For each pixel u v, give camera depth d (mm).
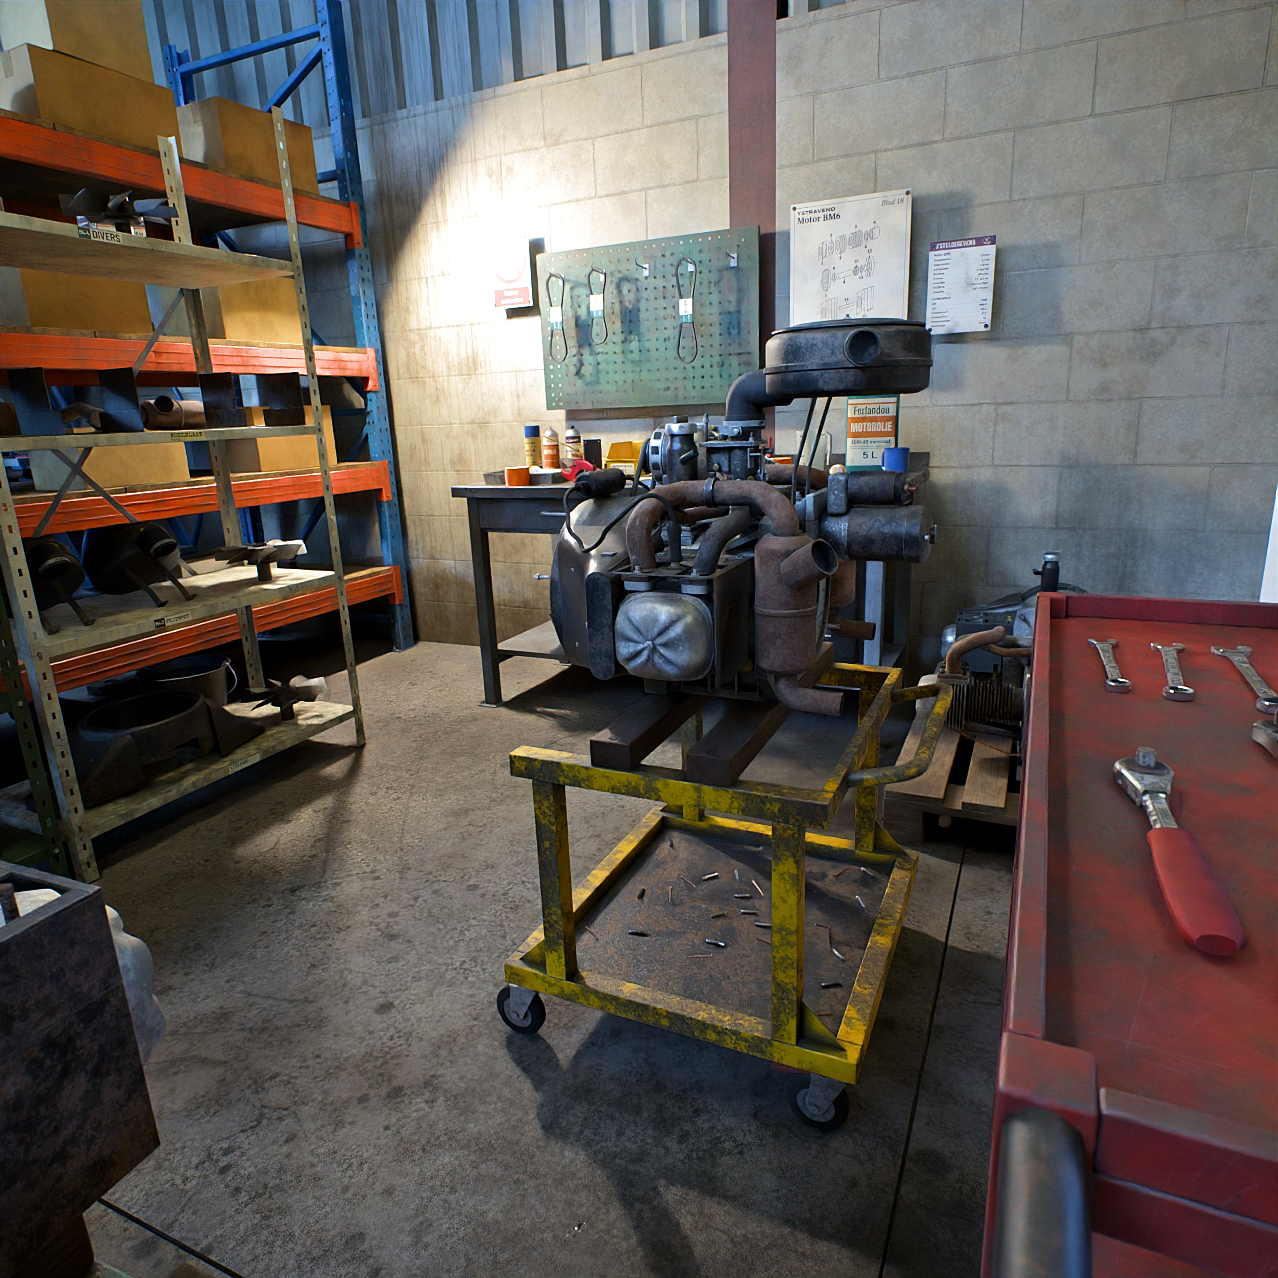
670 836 1979
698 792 1234
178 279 2608
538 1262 1139
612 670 1260
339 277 4009
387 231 3833
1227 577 2799
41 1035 406
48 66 2591
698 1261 1132
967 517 3094
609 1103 1396
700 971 1500
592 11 3206
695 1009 1362
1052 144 2704
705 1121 1353
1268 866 441
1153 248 2661
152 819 2484
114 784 2259
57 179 3079
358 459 4239
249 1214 1225
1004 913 1865
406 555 4264
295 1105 1418
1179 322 2681
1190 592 2855
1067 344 2825
